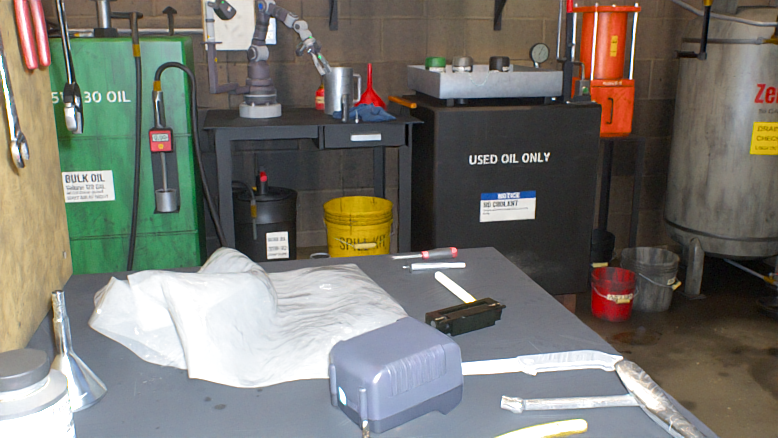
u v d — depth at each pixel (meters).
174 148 2.587
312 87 3.314
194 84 2.471
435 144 2.808
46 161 0.895
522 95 2.857
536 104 2.914
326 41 3.275
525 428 0.602
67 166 2.528
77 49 2.439
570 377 0.712
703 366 2.670
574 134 2.916
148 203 2.621
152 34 3.109
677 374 2.608
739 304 3.265
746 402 2.415
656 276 3.112
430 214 2.921
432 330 0.654
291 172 3.394
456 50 3.415
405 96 3.272
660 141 3.775
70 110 0.832
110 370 0.726
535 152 2.899
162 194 2.544
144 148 2.569
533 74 2.845
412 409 0.614
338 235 2.983
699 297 3.329
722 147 3.118
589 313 3.162
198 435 0.611
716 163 3.148
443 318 0.806
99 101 2.496
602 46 3.210
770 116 3.019
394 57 3.360
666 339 2.900
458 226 2.910
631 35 3.588
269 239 2.894
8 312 0.720
